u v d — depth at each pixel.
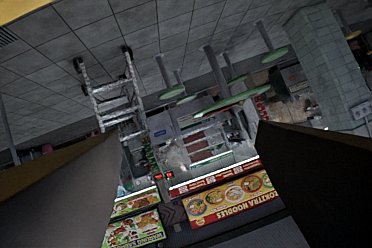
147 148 5.132
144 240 4.820
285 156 0.052
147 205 5.185
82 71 1.775
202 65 3.253
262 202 4.714
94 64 2.019
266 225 4.376
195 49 2.535
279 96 5.767
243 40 2.781
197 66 3.214
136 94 1.955
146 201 5.194
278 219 4.369
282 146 0.052
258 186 4.798
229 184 4.880
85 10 1.282
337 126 2.374
